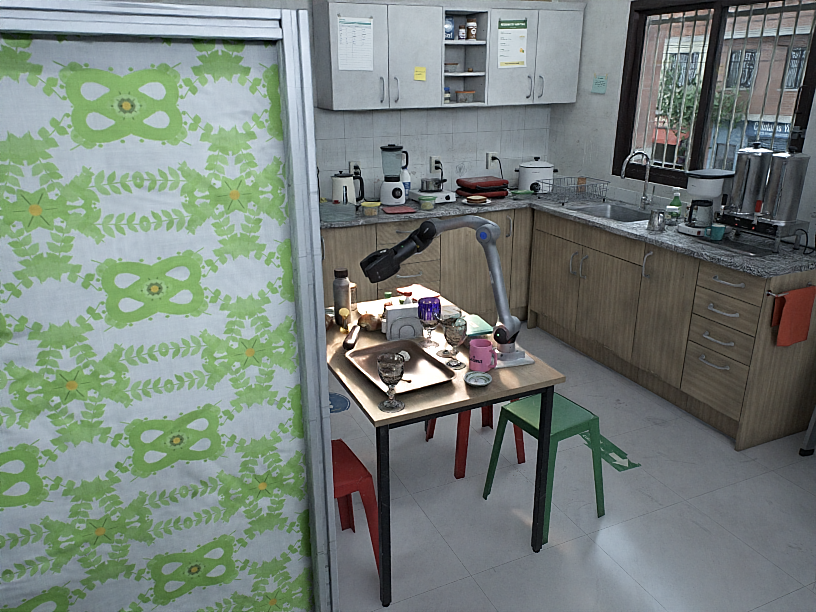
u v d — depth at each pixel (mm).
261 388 836
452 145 4565
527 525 2597
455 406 2033
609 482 2866
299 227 761
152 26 634
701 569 2377
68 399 735
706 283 3110
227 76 705
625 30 4055
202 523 859
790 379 3091
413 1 3816
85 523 789
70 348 719
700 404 3338
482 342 2262
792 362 3056
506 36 4143
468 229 4164
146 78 672
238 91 714
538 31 4228
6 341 690
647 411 3458
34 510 757
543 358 4093
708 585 2305
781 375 3052
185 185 720
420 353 2361
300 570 955
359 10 3711
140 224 712
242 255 772
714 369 3144
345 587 2293
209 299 771
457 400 2038
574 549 2470
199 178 724
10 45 615
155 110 684
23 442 729
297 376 854
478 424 3333
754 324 2909
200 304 768
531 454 3073
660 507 2705
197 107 701
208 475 841
